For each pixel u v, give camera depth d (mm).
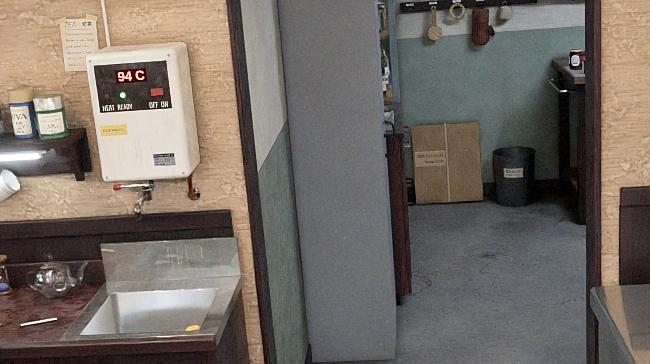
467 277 4868
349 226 3873
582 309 4362
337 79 3709
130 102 2482
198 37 2592
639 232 2640
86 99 2665
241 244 2749
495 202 6095
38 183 2746
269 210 3128
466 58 6022
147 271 2759
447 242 5418
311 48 3684
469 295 4634
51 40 2626
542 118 6090
